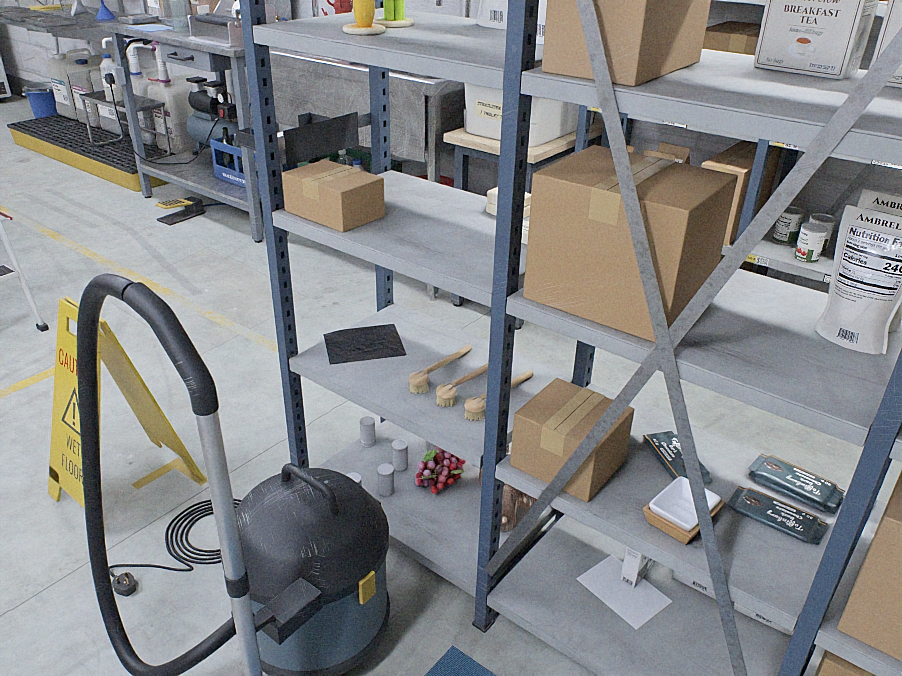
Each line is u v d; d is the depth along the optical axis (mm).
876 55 1087
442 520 1921
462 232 1579
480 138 2769
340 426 2454
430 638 1765
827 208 2634
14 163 4679
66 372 1973
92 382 1275
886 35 1070
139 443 2361
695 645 1615
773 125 944
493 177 3482
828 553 1130
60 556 1959
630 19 1024
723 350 1188
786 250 2479
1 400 2543
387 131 1866
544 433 1429
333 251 3634
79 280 3320
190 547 1989
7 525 2050
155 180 4335
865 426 1023
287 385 1899
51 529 2040
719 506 1380
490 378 1434
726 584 1272
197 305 3141
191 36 3405
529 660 1719
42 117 5118
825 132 908
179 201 3932
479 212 1679
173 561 1952
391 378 1783
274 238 1692
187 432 2412
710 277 1073
